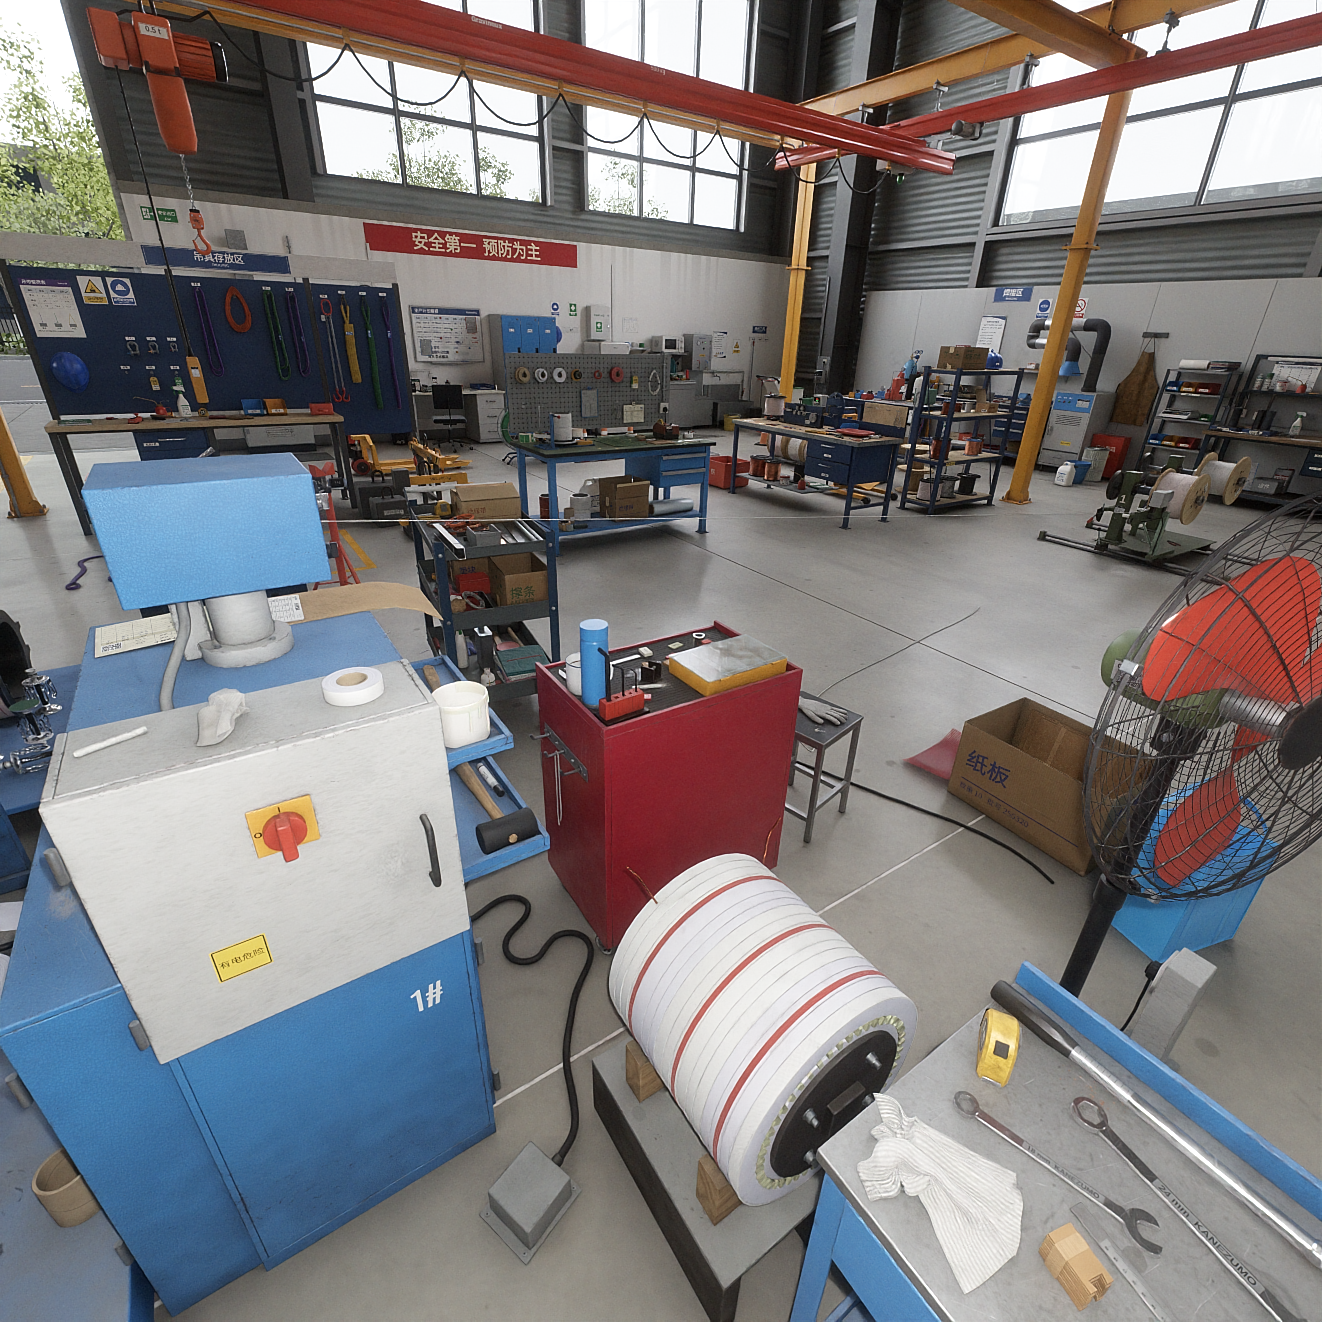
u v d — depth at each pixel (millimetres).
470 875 1219
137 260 5356
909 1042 1294
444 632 2698
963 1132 797
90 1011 930
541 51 4787
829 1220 811
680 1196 1266
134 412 5675
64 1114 964
